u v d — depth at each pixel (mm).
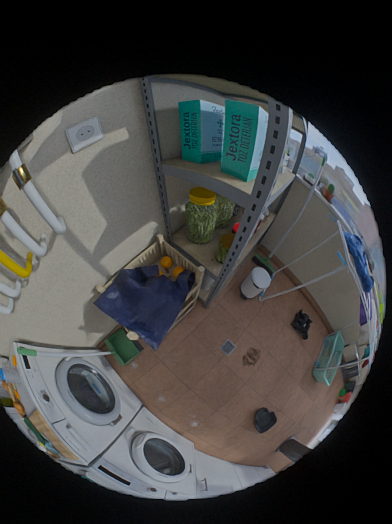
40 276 289
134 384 874
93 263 468
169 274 730
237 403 744
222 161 236
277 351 873
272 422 537
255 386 784
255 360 877
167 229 642
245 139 136
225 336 984
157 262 765
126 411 567
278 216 822
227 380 844
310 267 810
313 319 911
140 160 291
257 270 882
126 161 265
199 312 1075
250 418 648
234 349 937
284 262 1082
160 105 112
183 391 840
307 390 600
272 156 105
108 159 223
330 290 664
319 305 871
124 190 349
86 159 177
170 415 752
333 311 682
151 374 907
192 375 888
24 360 221
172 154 335
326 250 557
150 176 369
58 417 171
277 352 869
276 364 828
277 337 922
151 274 631
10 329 203
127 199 385
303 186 427
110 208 364
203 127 171
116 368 929
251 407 702
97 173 237
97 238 409
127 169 292
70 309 500
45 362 354
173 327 1044
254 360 879
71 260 374
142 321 573
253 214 248
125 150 229
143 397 827
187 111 126
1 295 143
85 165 190
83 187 240
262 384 779
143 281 666
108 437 273
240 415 685
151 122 163
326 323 819
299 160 274
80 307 552
